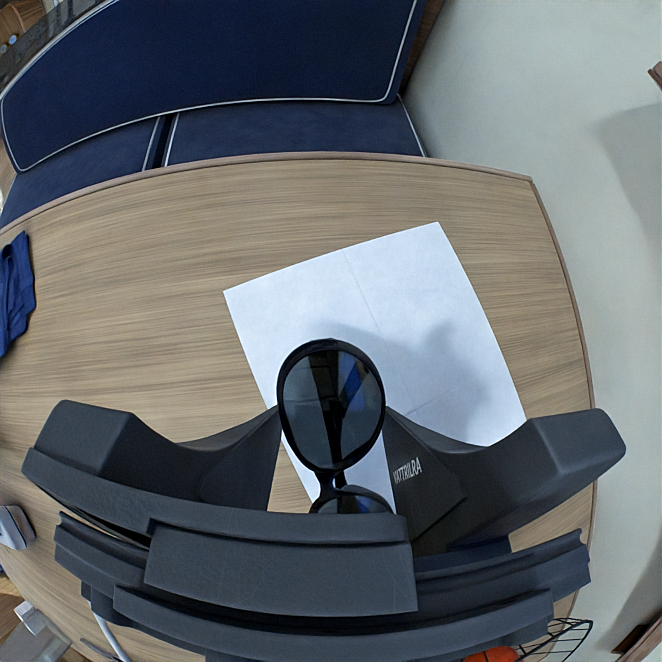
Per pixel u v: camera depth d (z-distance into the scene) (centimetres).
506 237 27.9
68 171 42.5
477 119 44.2
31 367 15.9
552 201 33.8
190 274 20.8
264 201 23.2
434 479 7.2
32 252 17.5
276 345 21.1
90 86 30.5
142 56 31.3
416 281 24.4
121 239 20.1
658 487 17.7
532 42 24.2
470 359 24.0
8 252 15.3
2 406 13.8
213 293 20.9
